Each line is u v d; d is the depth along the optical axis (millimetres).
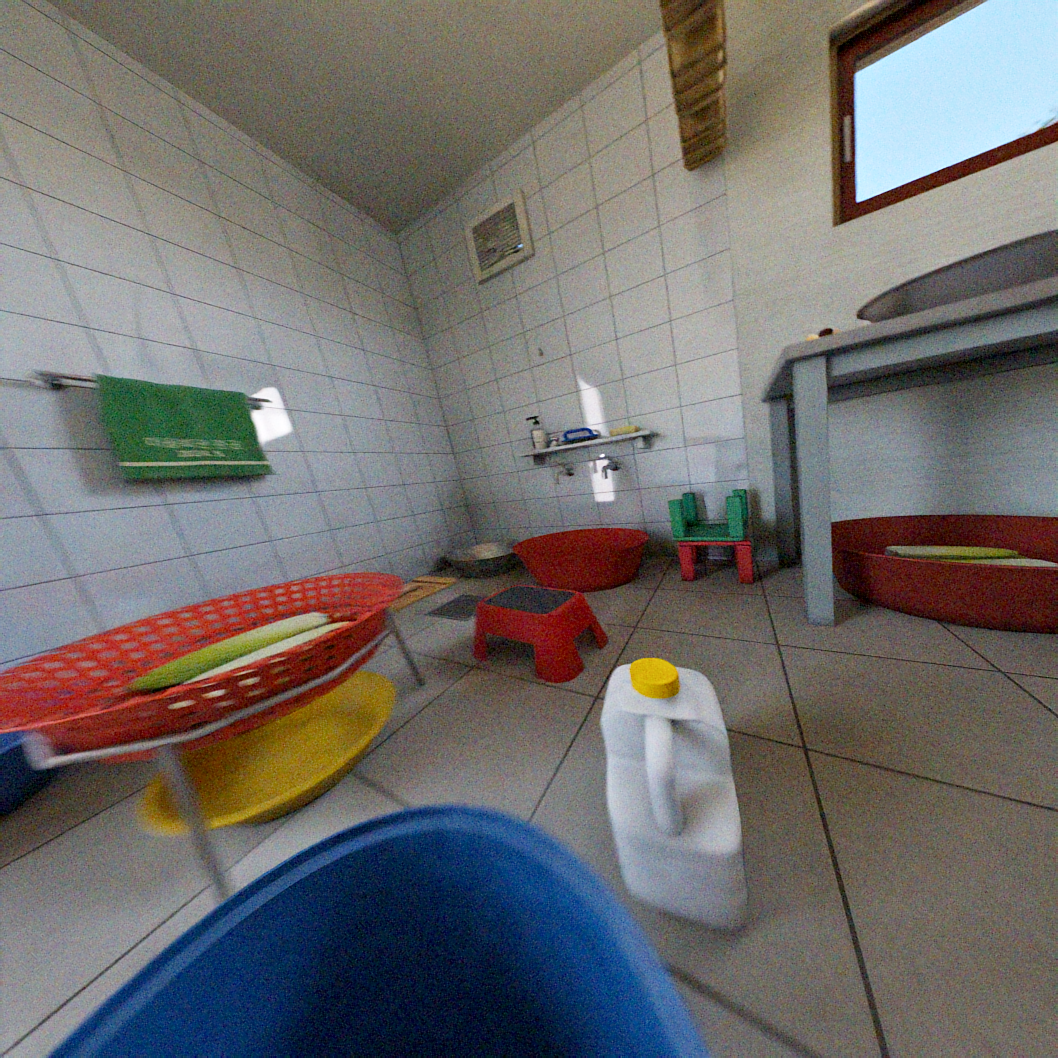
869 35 869
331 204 1393
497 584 1389
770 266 1040
